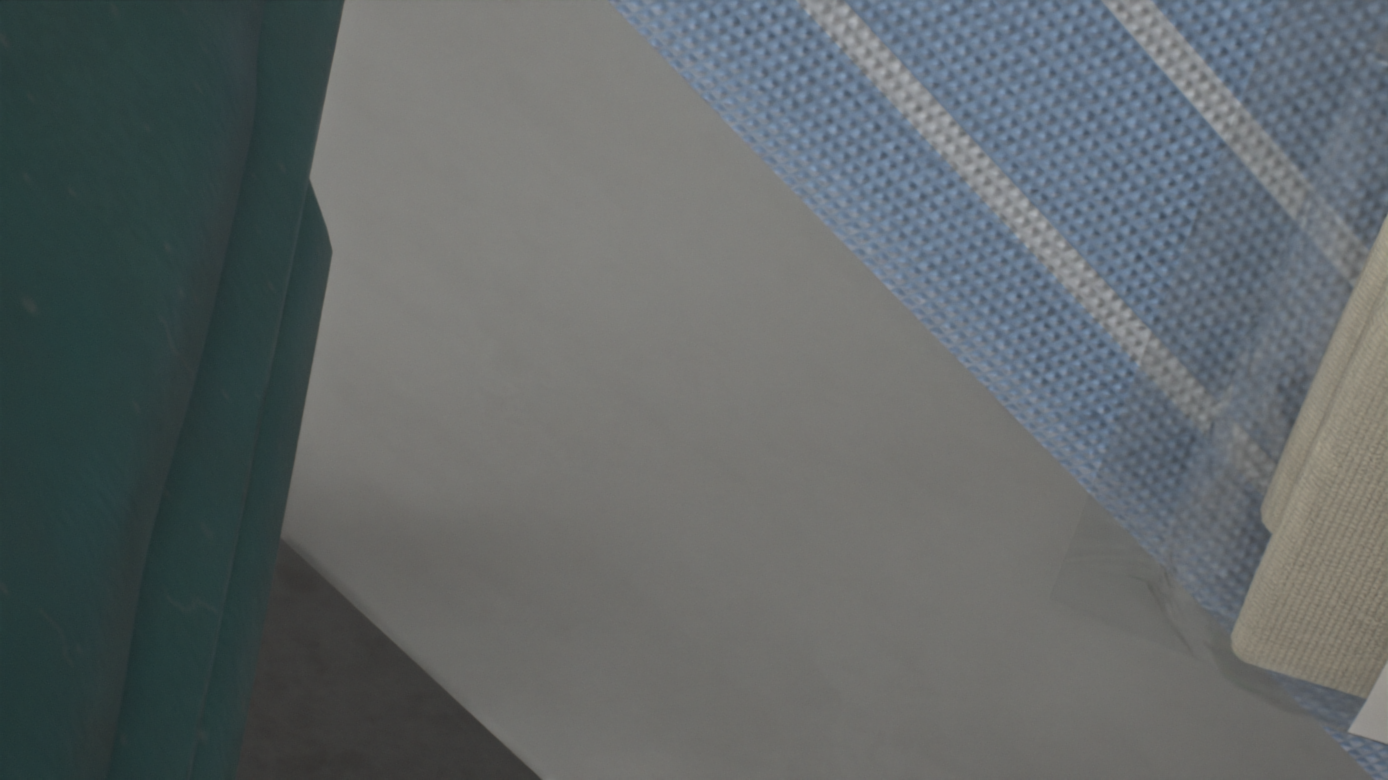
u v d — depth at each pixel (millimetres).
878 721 423
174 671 88
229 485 95
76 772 81
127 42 98
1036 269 369
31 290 89
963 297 373
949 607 408
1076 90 353
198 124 100
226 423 96
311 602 565
